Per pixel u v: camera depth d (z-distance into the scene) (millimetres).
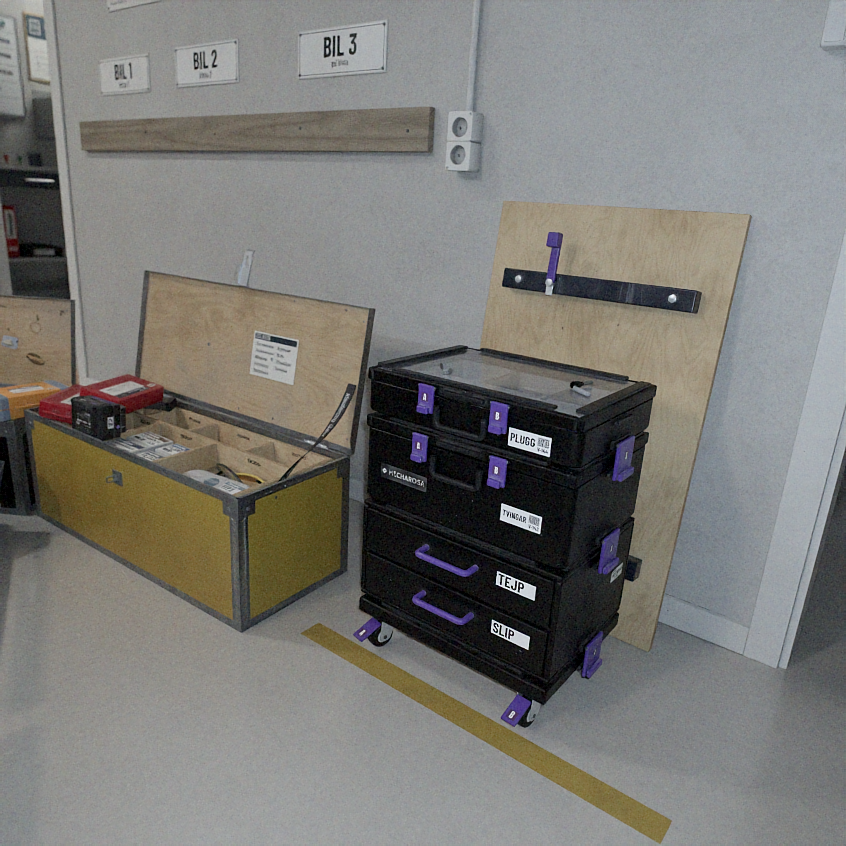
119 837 902
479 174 1509
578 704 1200
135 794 968
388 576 1245
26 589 1437
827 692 1268
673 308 1239
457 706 1177
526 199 1453
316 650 1302
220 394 1727
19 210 4713
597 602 1177
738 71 1163
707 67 1190
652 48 1238
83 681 1182
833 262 1138
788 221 1165
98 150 2383
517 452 1031
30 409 1675
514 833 944
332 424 1450
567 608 1064
